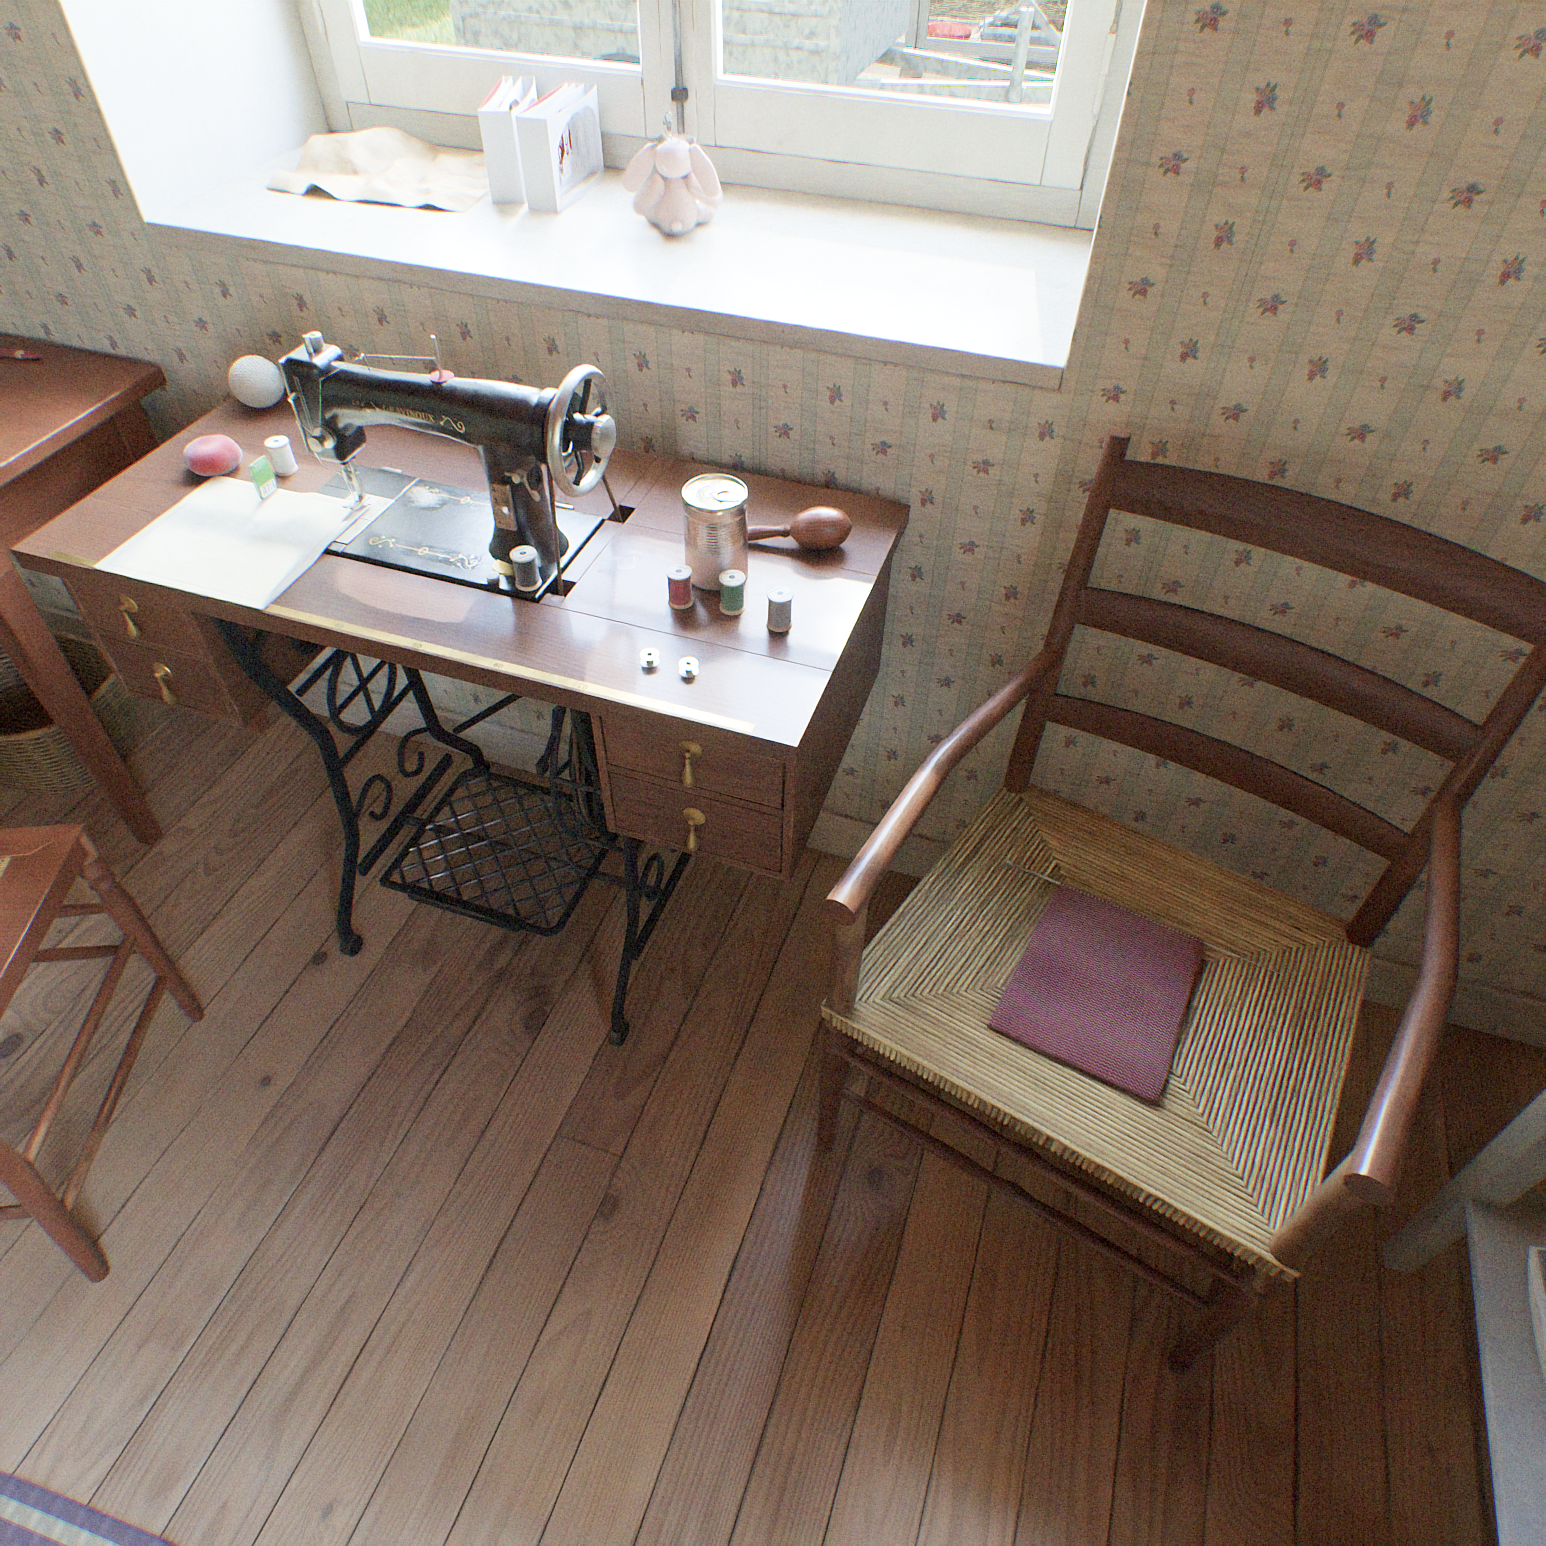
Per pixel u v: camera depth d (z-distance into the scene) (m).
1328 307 1.099
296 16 1.686
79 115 1.438
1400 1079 0.963
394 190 1.581
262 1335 1.391
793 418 1.391
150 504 1.362
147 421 1.710
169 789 2.054
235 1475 1.284
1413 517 1.215
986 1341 1.392
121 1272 1.443
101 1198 1.512
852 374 1.323
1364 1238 1.487
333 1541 1.240
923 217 1.554
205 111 1.572
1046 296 1.365
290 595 1.233
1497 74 0.933
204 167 1.594
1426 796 1.464
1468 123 0.962
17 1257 1.456
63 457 1.593
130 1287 1.430
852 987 1.233
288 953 1.798
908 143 1.512
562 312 1.399
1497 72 0.932
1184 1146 1.161
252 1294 1.425
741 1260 1.460
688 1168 1.548
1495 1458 1.102
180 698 1.454
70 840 1.380
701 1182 1.534
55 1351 1.375
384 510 1.349
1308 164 1.022
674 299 1.350
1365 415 1.158
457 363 1.509
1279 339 1.135
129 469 1.419
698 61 1.530
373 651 1.191
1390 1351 1.388
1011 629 1.504
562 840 1.797
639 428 1.481
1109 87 1.400
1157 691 1.493
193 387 1.711
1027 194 1.519
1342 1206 0.967
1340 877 1.613
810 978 1.772
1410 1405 1.345
